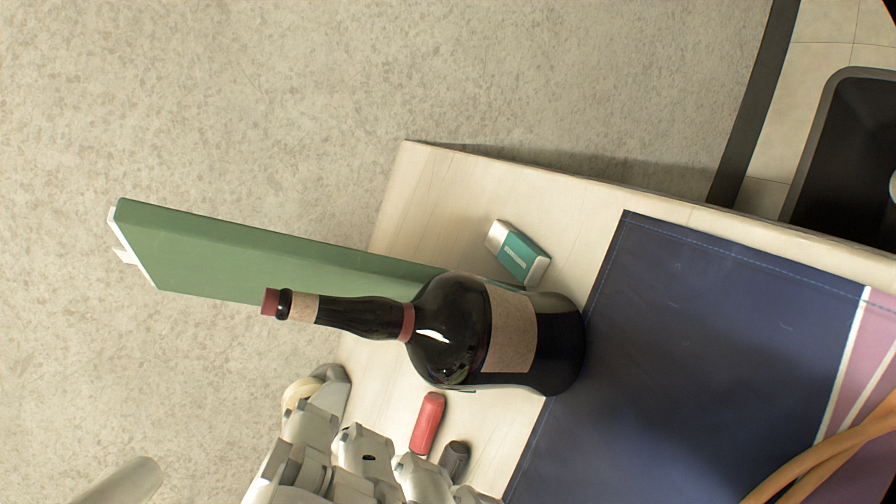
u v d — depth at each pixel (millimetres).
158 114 459
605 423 215
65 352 486
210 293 424
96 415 521
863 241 623
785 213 540
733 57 775
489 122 618
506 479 268
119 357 514
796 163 787
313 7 488
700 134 795
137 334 516
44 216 439
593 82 667
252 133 504
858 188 579
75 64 411
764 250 166
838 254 142
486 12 569
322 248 227
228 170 505
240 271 275
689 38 718
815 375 140
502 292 224
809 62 785
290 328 593
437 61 564
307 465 90
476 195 374
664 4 677
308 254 222
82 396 508
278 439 92
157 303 516
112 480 91
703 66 750
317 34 499
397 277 245
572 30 626
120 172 460
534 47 611
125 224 186
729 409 164
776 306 157
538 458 248
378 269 240
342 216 575
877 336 124
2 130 398
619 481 199
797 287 152
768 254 164
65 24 395
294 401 530
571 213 270
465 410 322
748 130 843
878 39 654
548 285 274
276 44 485
